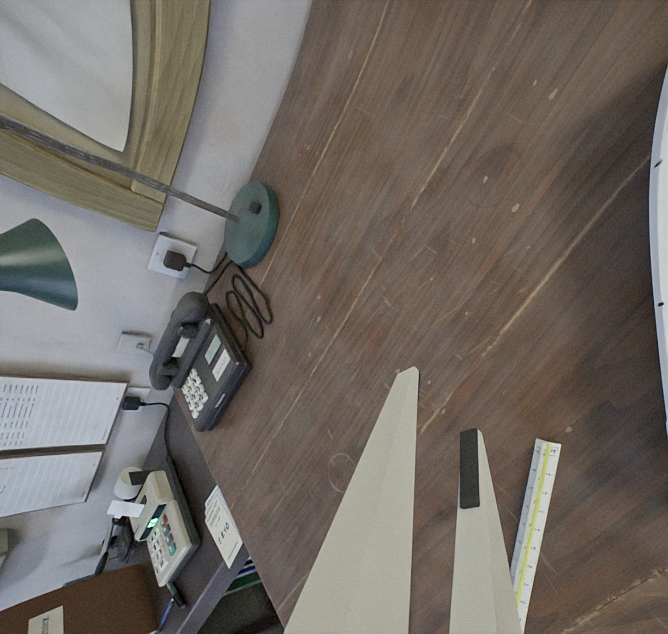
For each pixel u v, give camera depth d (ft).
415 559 1.671
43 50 1.994
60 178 2.161
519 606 1.359
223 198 2.793
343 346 2.019
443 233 1.662
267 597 5.366
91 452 3.521
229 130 2.535
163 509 3.240
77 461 3.496
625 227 1.232
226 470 2.701
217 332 2.594
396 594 0.271
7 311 2.543
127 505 3.233
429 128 1.736
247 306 2.600
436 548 1.608
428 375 1.672
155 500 3.173
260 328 2.490
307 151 2.294
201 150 2.520
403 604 0.273
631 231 1.222
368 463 0.345
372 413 1.867
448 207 1.652
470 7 1.649
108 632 3.373
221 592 3.523
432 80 1.740
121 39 2.058
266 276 2.504
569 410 1.308
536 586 1.347
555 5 1.445
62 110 2.085
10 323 2.592
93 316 2.826
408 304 1.761
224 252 2.869
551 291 1.365
